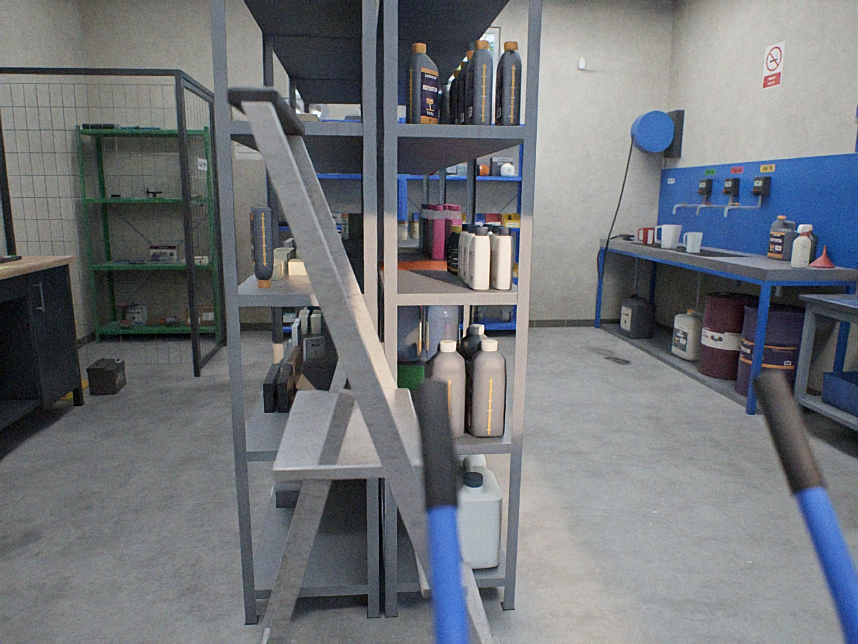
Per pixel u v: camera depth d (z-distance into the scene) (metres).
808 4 4.001
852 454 3.173
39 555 2.213
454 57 2.713
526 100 1.636
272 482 2.825
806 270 3.597
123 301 5.812
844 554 0.505
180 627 1.857
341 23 2.190
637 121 5.657
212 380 4.376
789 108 4.217
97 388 4.008
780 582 2.098
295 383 2.357
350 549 2.083
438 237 2.631
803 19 4.053
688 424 3.601
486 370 1.831
